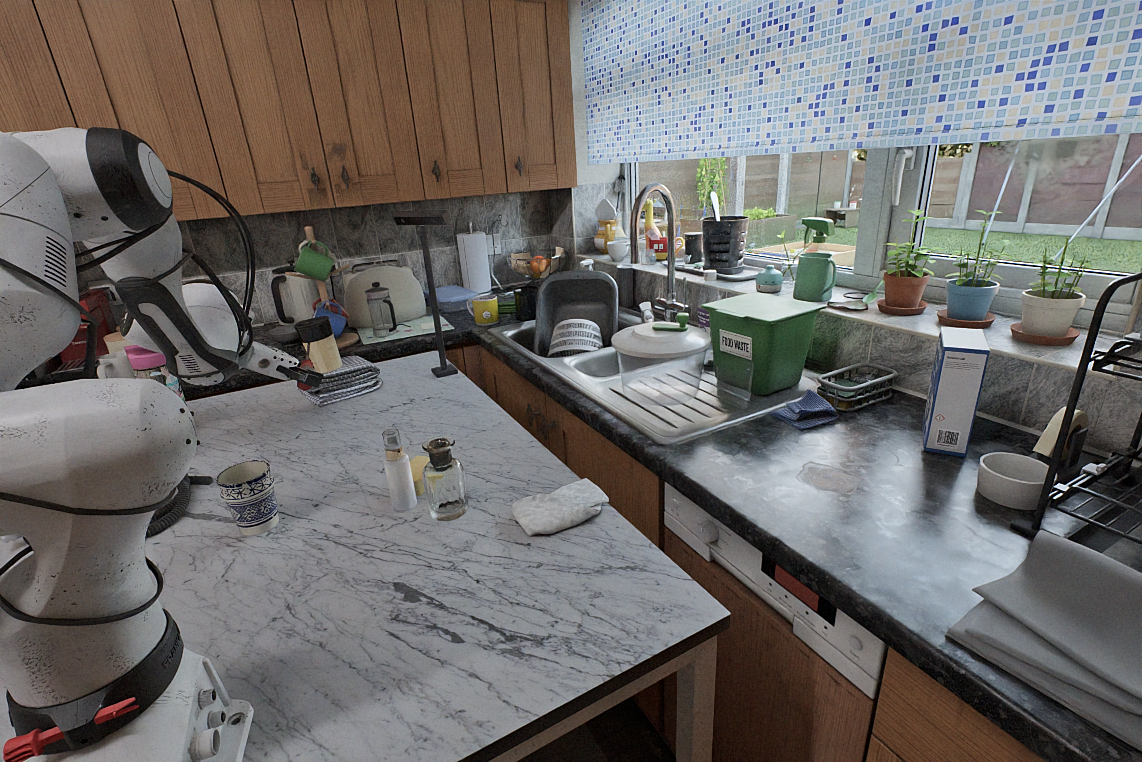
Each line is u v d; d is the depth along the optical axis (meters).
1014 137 0.957
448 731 0.556
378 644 0.665
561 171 2.160
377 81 1.783
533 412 1.506
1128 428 0.874
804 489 0.870
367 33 1.732
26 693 0.442
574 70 2.133
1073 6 0.857
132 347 1.139
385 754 0.538
